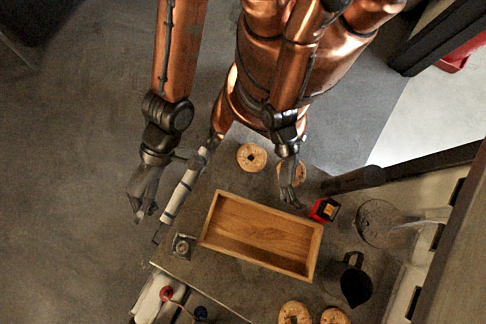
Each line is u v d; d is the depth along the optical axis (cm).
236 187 94.3
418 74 211.4
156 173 61.3
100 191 177.0
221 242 89.7
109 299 167.6
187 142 187.3
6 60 185.8
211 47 200.7
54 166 177.2
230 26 204.7
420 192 102.2
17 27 163.1
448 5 175.3
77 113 184.0
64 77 187.2
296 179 94.1
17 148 177.2
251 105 135.4
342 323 88.0
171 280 131.1
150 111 56.1
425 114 206.5
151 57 195.2
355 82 206.2
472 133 206.9
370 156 197.5
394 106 205.6
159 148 58.0
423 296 33.1
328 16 62.2
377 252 95.0
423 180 104.2
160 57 50.5
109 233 173.4
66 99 184.9
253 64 99.5
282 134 78.8
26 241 169.1
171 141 58.6
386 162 197.8
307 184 96.8
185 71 52.3
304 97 106.1
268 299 89.3
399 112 205.1
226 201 92.1
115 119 185.6
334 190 89.1
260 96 112.2
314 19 60.7
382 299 89.1
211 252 90.0
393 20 217.2
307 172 97.5
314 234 91.8
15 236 169.1
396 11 85.6
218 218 90.9
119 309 167.2
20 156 176.6
